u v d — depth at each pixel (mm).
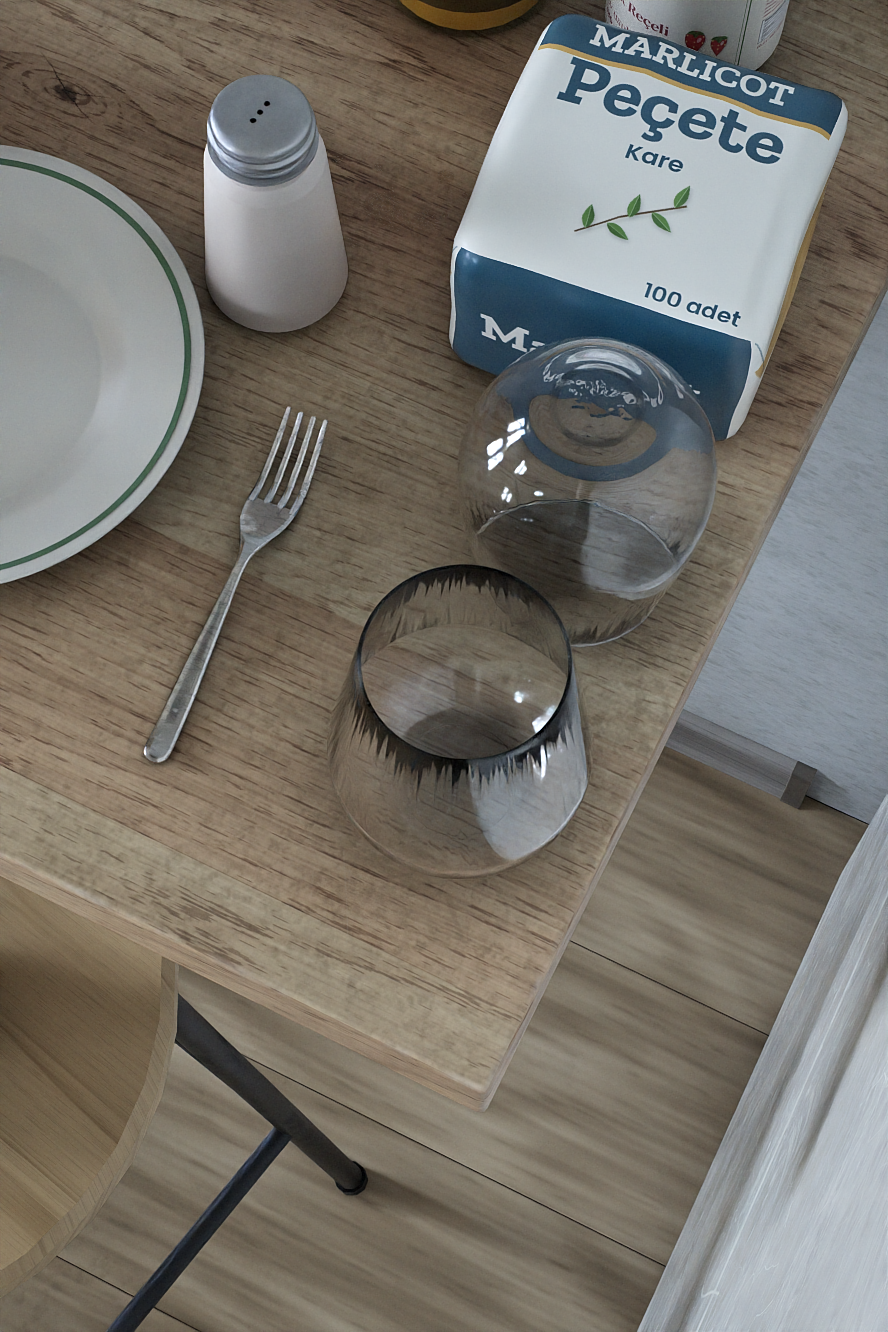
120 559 860
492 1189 1679
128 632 848
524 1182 1681
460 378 892
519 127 837
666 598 856
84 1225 1045
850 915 1291
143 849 815
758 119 839
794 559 1474
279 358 895
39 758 828
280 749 830
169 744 828
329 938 803
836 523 1408
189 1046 1210
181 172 928
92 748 830
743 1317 761
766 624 1574
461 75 949
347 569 859
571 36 852
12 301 896
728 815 1795
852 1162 635
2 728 832
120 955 1076
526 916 807
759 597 1543
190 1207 1672
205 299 905
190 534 864
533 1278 1654
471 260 821
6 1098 1049
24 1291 1647
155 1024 1063
